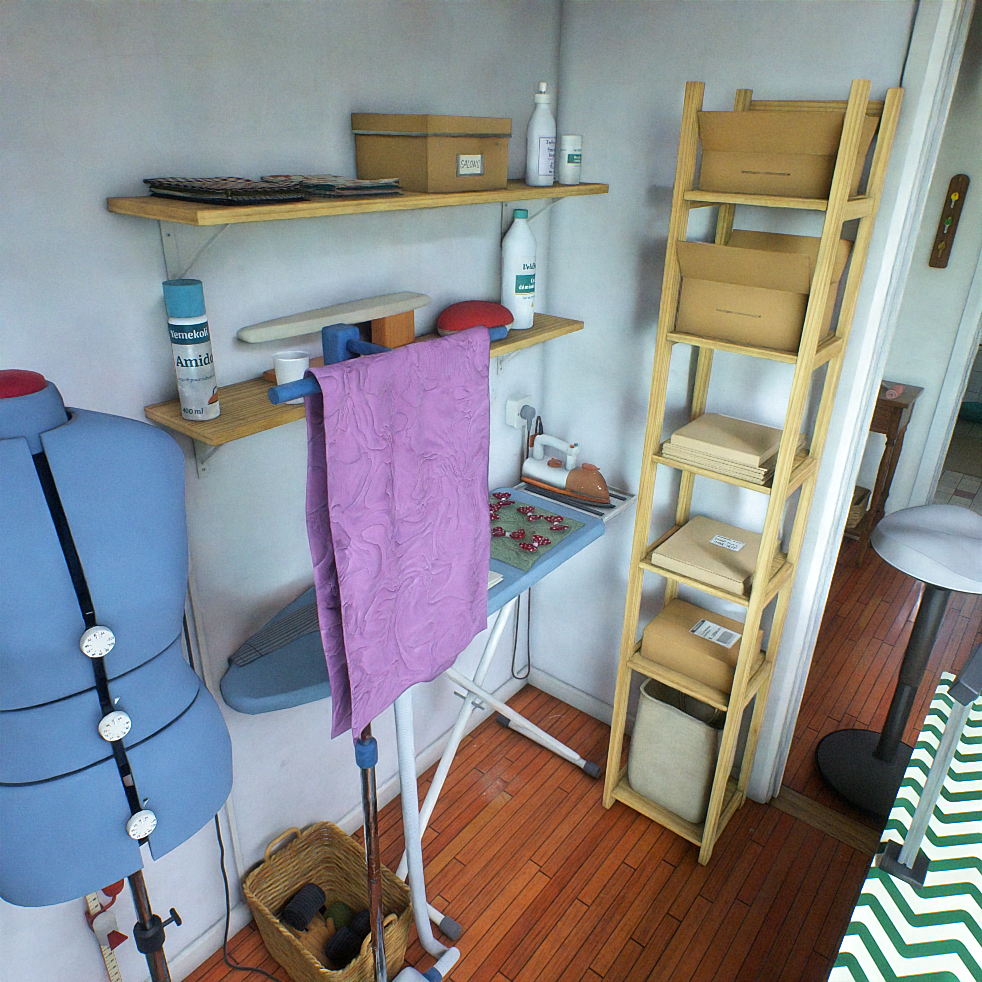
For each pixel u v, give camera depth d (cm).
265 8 126.1
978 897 111.7
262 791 179.0
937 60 142.9
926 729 143.4
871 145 154.9
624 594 232.0
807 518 183.4
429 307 177.7
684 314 160.4
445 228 174.5
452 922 184.2
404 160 140.2
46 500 87.2
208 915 176.3
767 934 187.3
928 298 323.0
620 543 226.7
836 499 181.6
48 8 102.3
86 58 107.5
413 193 138.1
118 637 89.4
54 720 89.5
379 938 140.8
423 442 93.9
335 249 151.4
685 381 196.9
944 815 125.2
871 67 150.6
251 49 126.2
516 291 181.4
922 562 186.8
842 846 211.2
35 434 81.2
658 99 178.1
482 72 169.8
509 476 225.3
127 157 115.6
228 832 173.8
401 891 173.7
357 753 121.4
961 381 325.3
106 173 113.9
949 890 112.6
